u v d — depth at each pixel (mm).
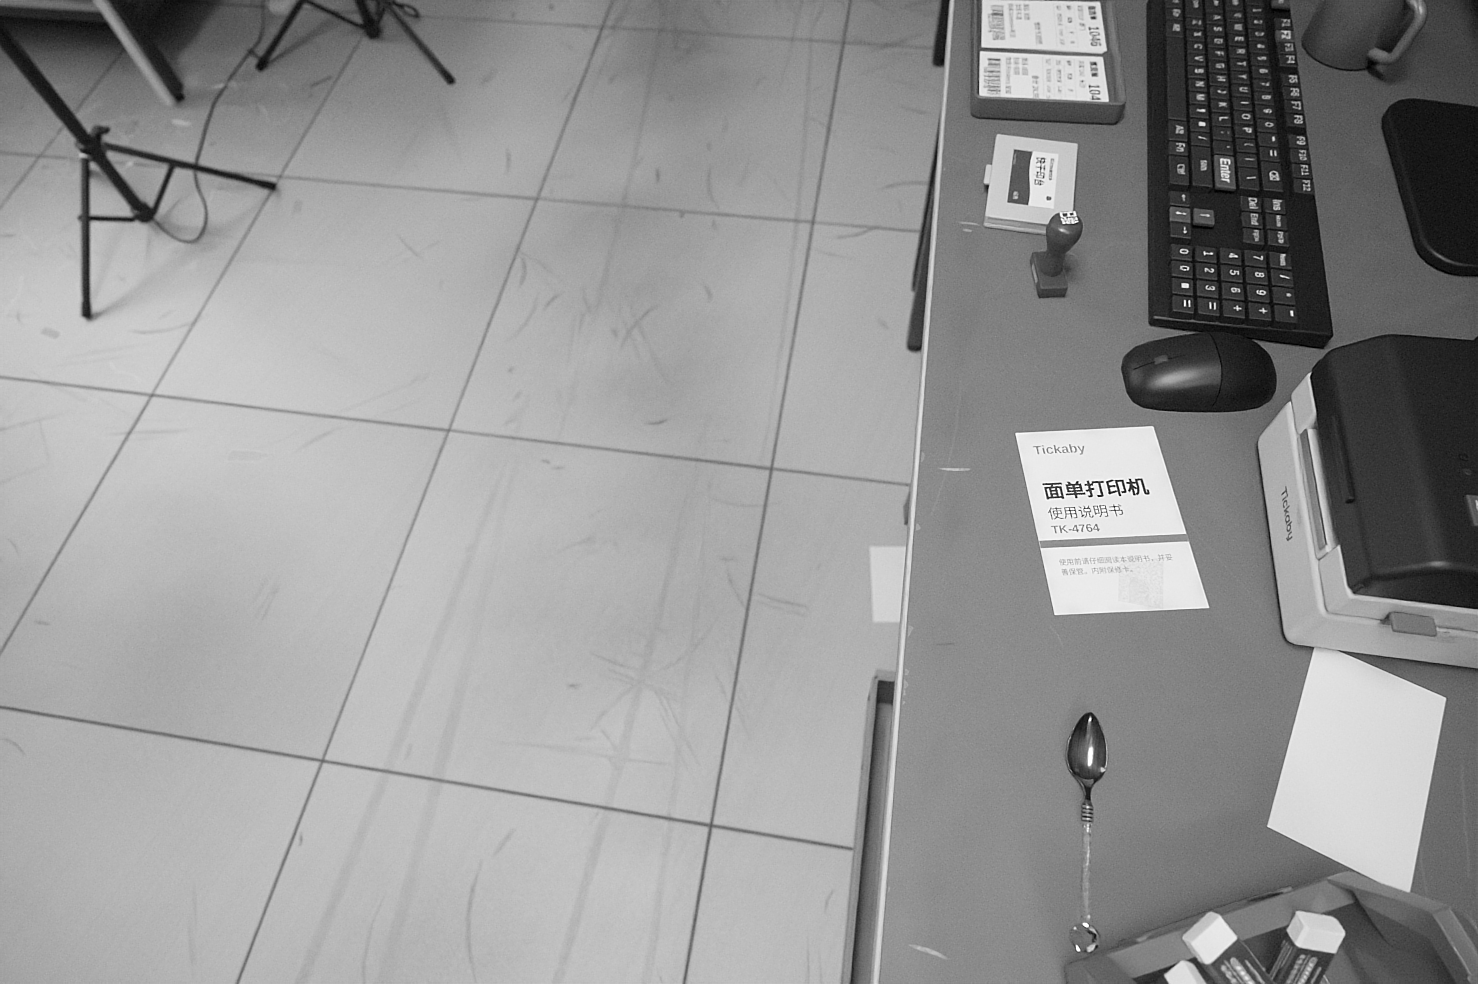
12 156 2111
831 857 1277
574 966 1223
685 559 1518
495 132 2077
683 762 1352
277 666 1456
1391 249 768
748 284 1815
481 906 1266
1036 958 518
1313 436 596
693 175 1978
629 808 1323
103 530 1597
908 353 1712
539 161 2022
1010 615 621
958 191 825
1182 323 727
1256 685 590
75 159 2093
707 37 2217
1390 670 591
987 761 573
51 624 1510
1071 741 569
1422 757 562
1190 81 852
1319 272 735
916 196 1916
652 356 1735
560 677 1426
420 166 2031
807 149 2003
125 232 1968
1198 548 640
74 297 1878
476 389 1714
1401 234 776
